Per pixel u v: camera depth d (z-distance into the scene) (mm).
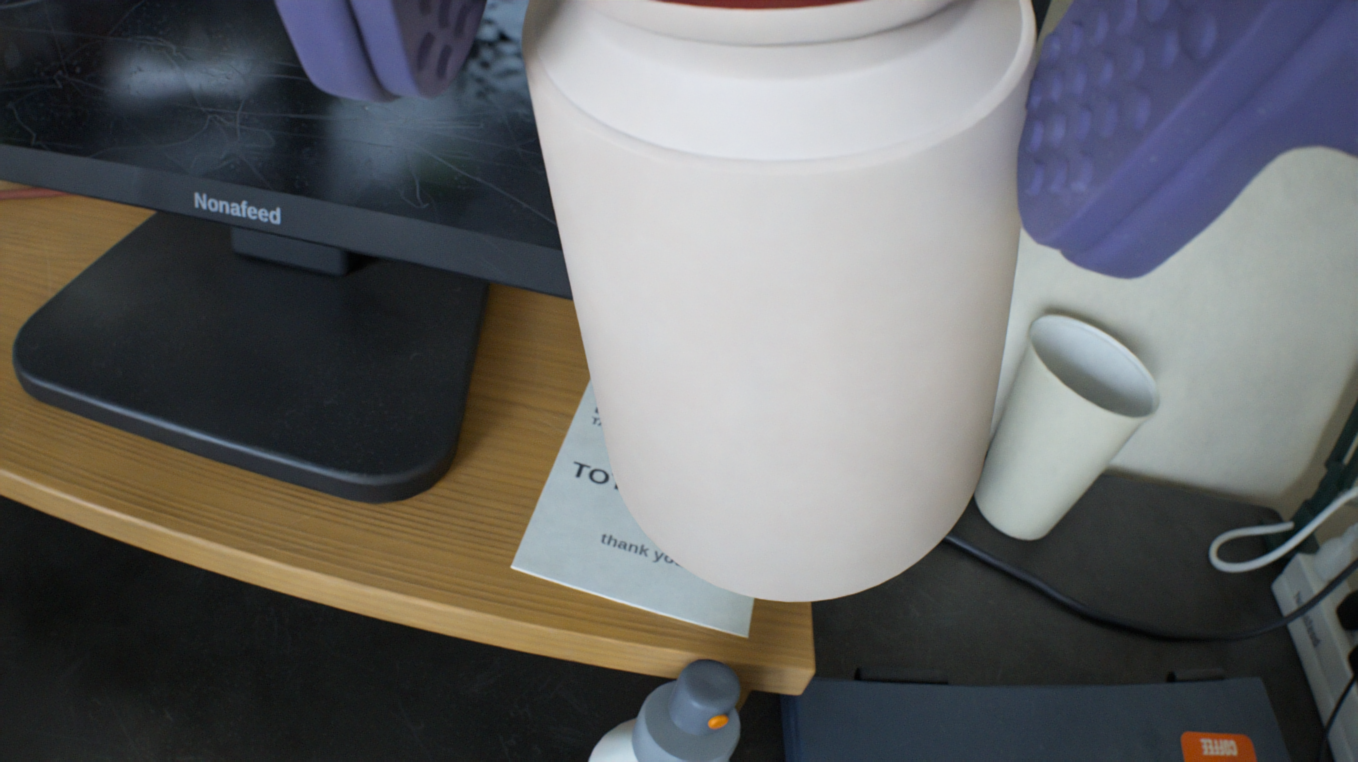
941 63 61
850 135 61
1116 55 51
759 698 364
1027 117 68
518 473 314
